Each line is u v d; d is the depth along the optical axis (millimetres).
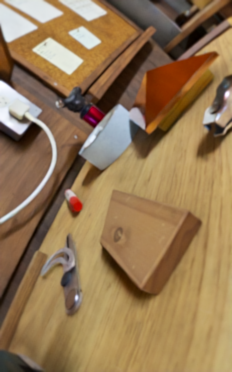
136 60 851
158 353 78
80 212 311
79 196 375
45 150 469
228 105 121
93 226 236
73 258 207
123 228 146
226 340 60
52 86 531
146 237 118
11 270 354
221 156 125
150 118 206
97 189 307
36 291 270
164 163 185
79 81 598
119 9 941
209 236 99
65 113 550
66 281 194
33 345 177
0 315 324
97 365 99
